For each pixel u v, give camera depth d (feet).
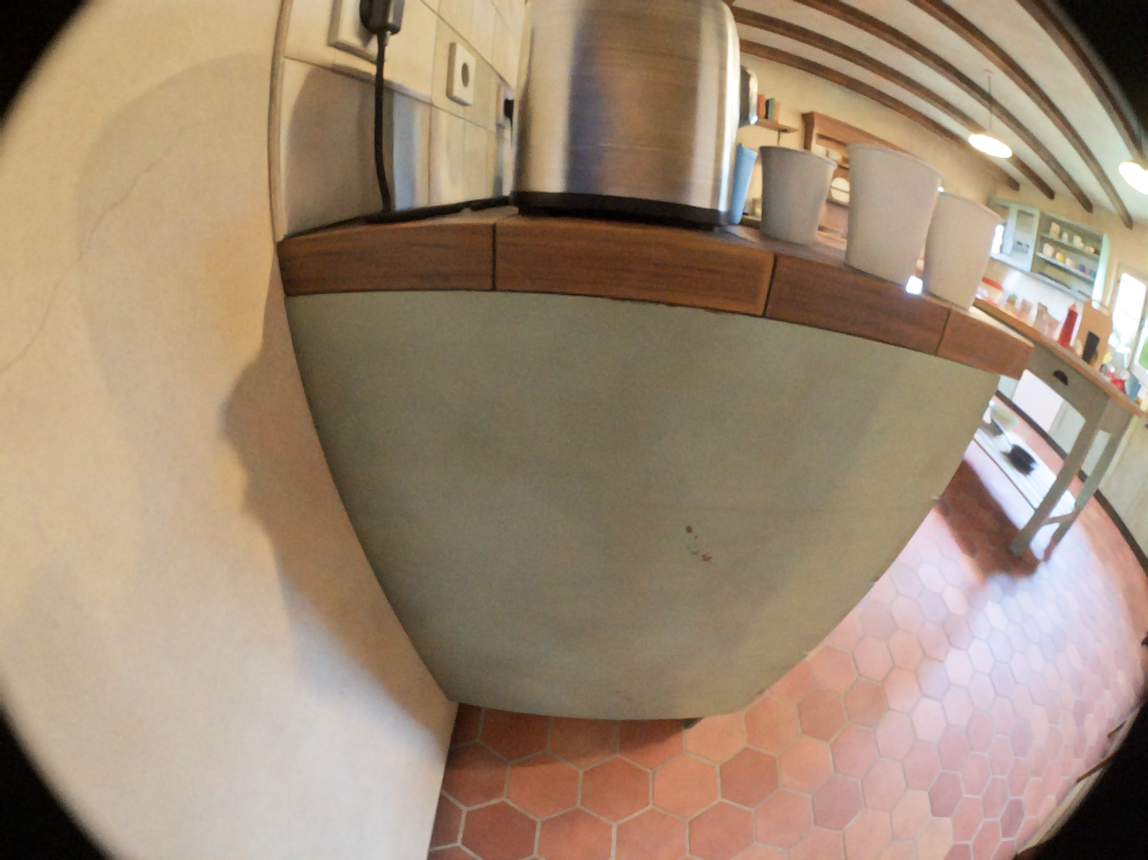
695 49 0.545
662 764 1.956
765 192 1.010
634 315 0.715
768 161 0.942
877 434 0.806
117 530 0.313
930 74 3.905
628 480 0.924
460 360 0.788
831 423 0.801
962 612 2.571
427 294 0.716
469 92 1.379
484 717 2.232
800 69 6.636
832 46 4.789
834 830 1.216
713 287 0.673
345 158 0.777
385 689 1.257
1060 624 1.768
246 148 0.477
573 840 1.472
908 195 0.540
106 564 0.277
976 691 1.735
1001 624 2.239
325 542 0.969
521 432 0.872
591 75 0.598
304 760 0.657
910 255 0.618
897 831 0.971
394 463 0.952
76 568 0.213
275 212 0.617
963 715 1.596
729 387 0.777
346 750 0.881
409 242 0.661
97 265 0.243
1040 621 1.990
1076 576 2.208
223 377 0.577
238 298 0.586
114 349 0.310
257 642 0.625
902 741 1.661
